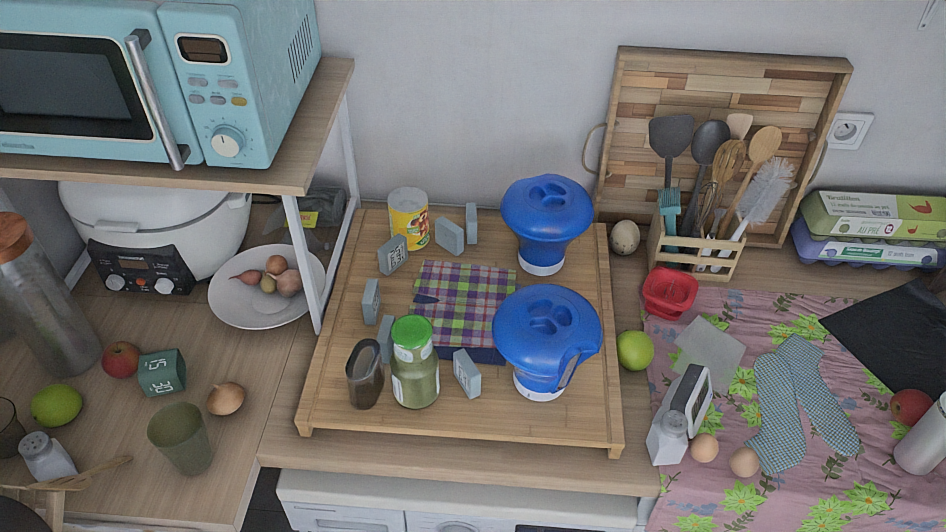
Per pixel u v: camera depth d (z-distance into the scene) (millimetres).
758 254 1430
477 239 1370
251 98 912
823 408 1167
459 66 1275
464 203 1516
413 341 988
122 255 1192
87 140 985
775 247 1437
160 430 1119
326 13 1220
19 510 790
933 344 1267
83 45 876
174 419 1134
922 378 1217
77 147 994
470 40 1236
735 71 1228
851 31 1172
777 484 1071
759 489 1065
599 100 1305
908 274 1398
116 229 1137
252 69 903
